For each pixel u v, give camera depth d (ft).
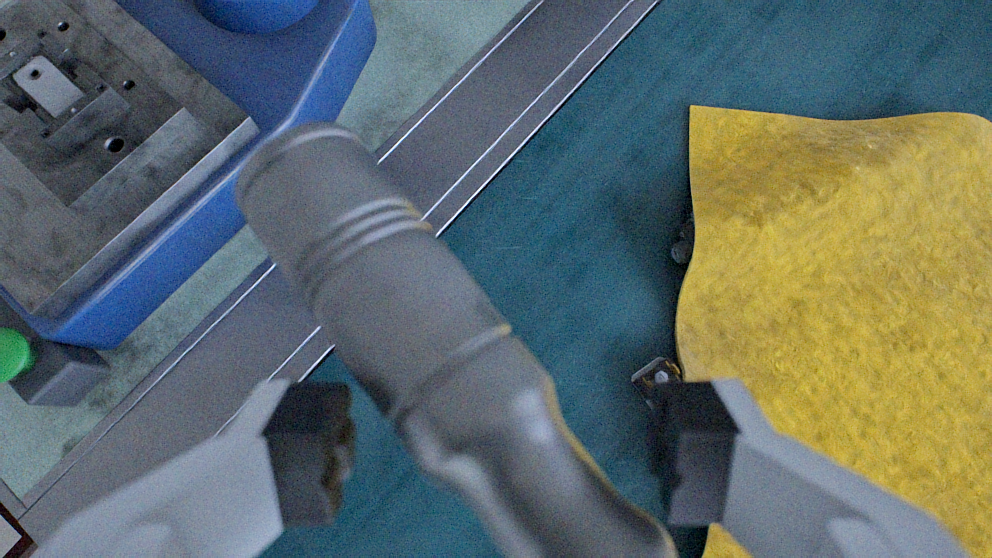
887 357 1.209
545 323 1.234
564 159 1.347
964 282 1.259
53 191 1.010
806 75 1.419
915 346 1.217
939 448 1.157
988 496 1.130
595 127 1.372
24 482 1.133
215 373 1.194
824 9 1.477
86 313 1.063
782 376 1.196
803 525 0.255
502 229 1.295
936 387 1.192
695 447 0.284
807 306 1.239
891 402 1.183
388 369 0.295
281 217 0.323
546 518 0.275
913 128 1.309
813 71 1.423
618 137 1.365
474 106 1.382
